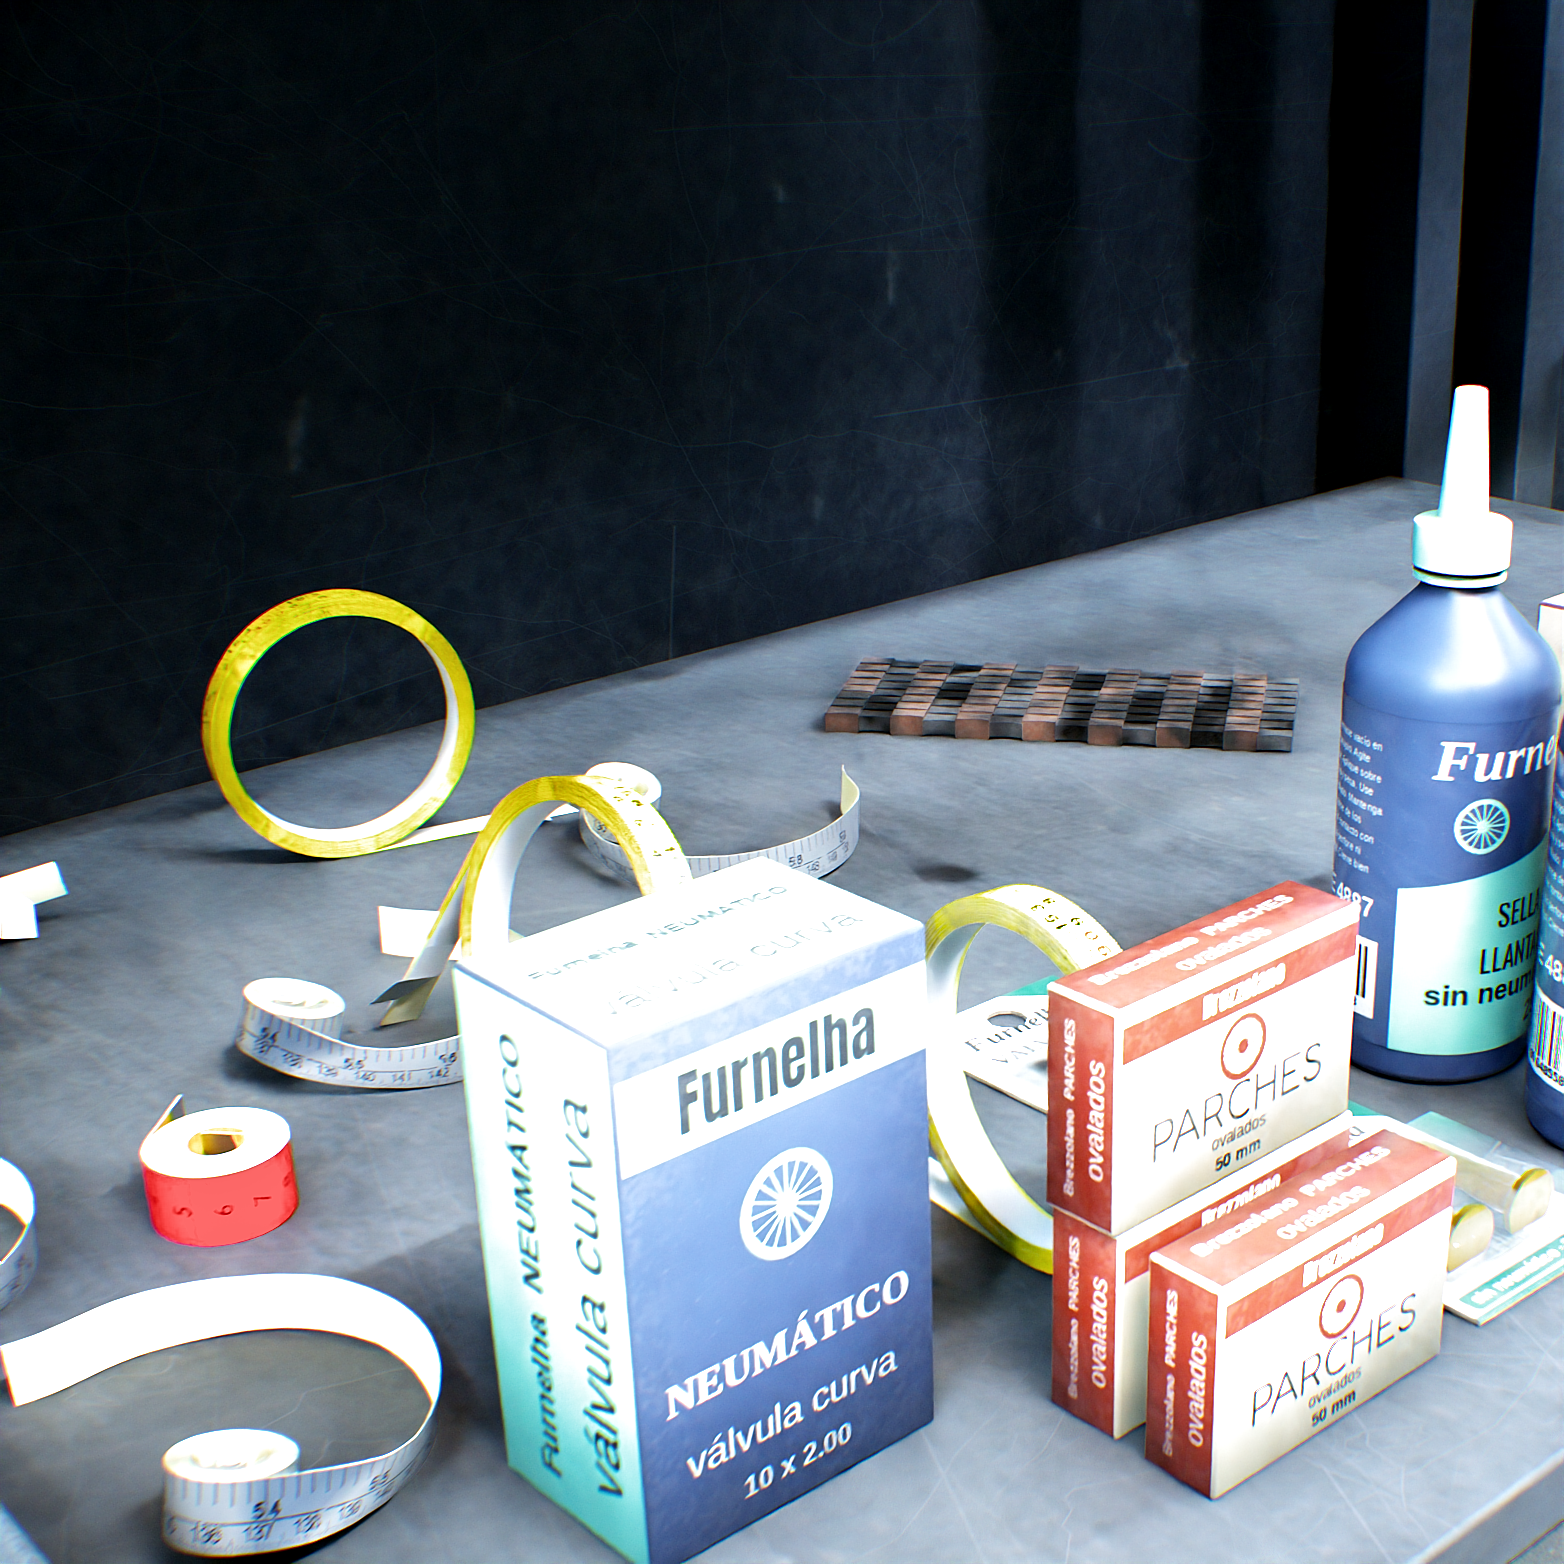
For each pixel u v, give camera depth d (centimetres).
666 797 83.6
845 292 105.0
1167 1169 46.7
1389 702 59.2
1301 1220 46.8
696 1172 42.1
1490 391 136.4
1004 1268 54.5
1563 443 148.0
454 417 93.1
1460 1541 45.5
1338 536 117.2
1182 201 118.1
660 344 99.0
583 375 96.8
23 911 72.2
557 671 100.1
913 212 106.4
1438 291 126.7
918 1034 45.2
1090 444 118.6
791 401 104.7
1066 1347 48.6
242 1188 55.3
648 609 102.5
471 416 93.7
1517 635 59.2
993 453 114.1
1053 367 115.2
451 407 92.9
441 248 90.6
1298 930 47.8
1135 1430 48.6
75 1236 55.9
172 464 85.5
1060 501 118.2
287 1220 56.7
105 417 83.2
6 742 84.0
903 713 89.5
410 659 94.9
